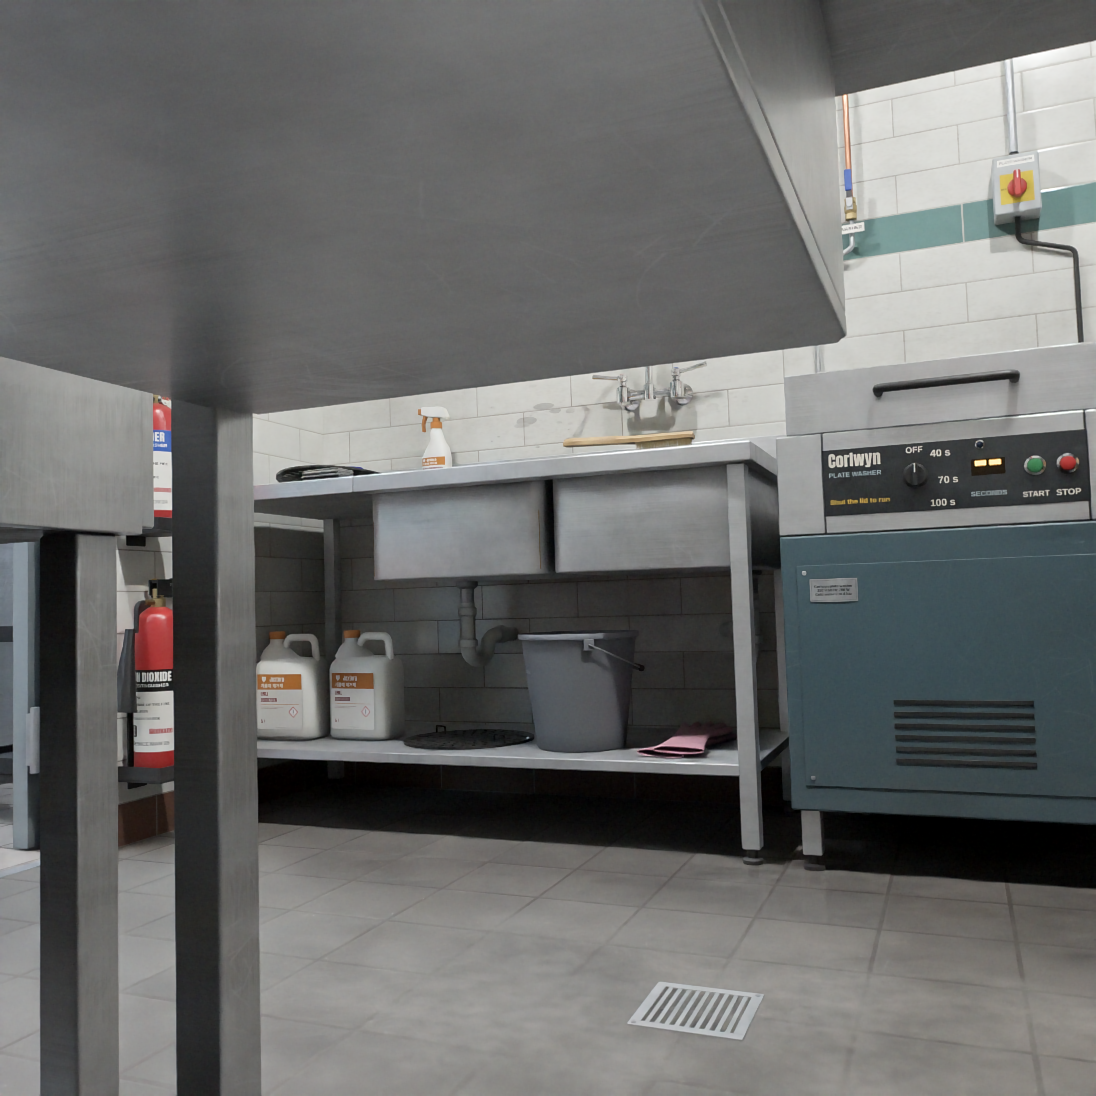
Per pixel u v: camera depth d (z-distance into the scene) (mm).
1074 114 2372
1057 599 1788
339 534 3069
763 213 331
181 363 506
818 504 1959
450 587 2964
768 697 2591
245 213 318
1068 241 2366
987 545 1838
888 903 1734
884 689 1895
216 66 232
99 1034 682
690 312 443
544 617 2843
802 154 365
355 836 2368
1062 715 1778
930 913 1673
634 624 2739
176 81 238
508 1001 1355
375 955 1551
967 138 2462
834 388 1966
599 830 2354
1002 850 2064
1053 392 1816
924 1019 1259
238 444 630
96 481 691
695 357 533
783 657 2504
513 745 2405
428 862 2106
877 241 2534
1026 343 2391
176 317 427
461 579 2516
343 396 595
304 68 234
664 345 499
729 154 286
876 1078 1109
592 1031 1253
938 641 1862
